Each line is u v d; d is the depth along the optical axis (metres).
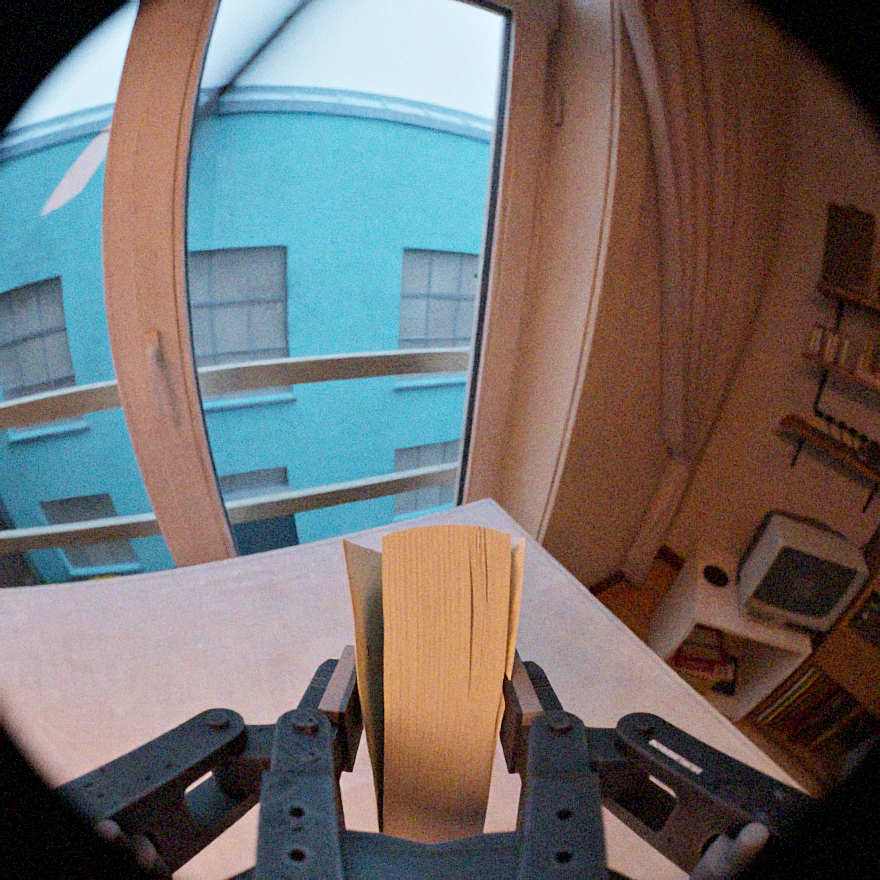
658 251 0.812
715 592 0.920
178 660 0.297
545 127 0.735
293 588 0.423
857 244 0.587
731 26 0.458
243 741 0.056
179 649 0.309
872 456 0.677
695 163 0.650
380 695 0.126
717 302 0.884
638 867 0.142
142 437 0.641
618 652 0.367
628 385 0.966
